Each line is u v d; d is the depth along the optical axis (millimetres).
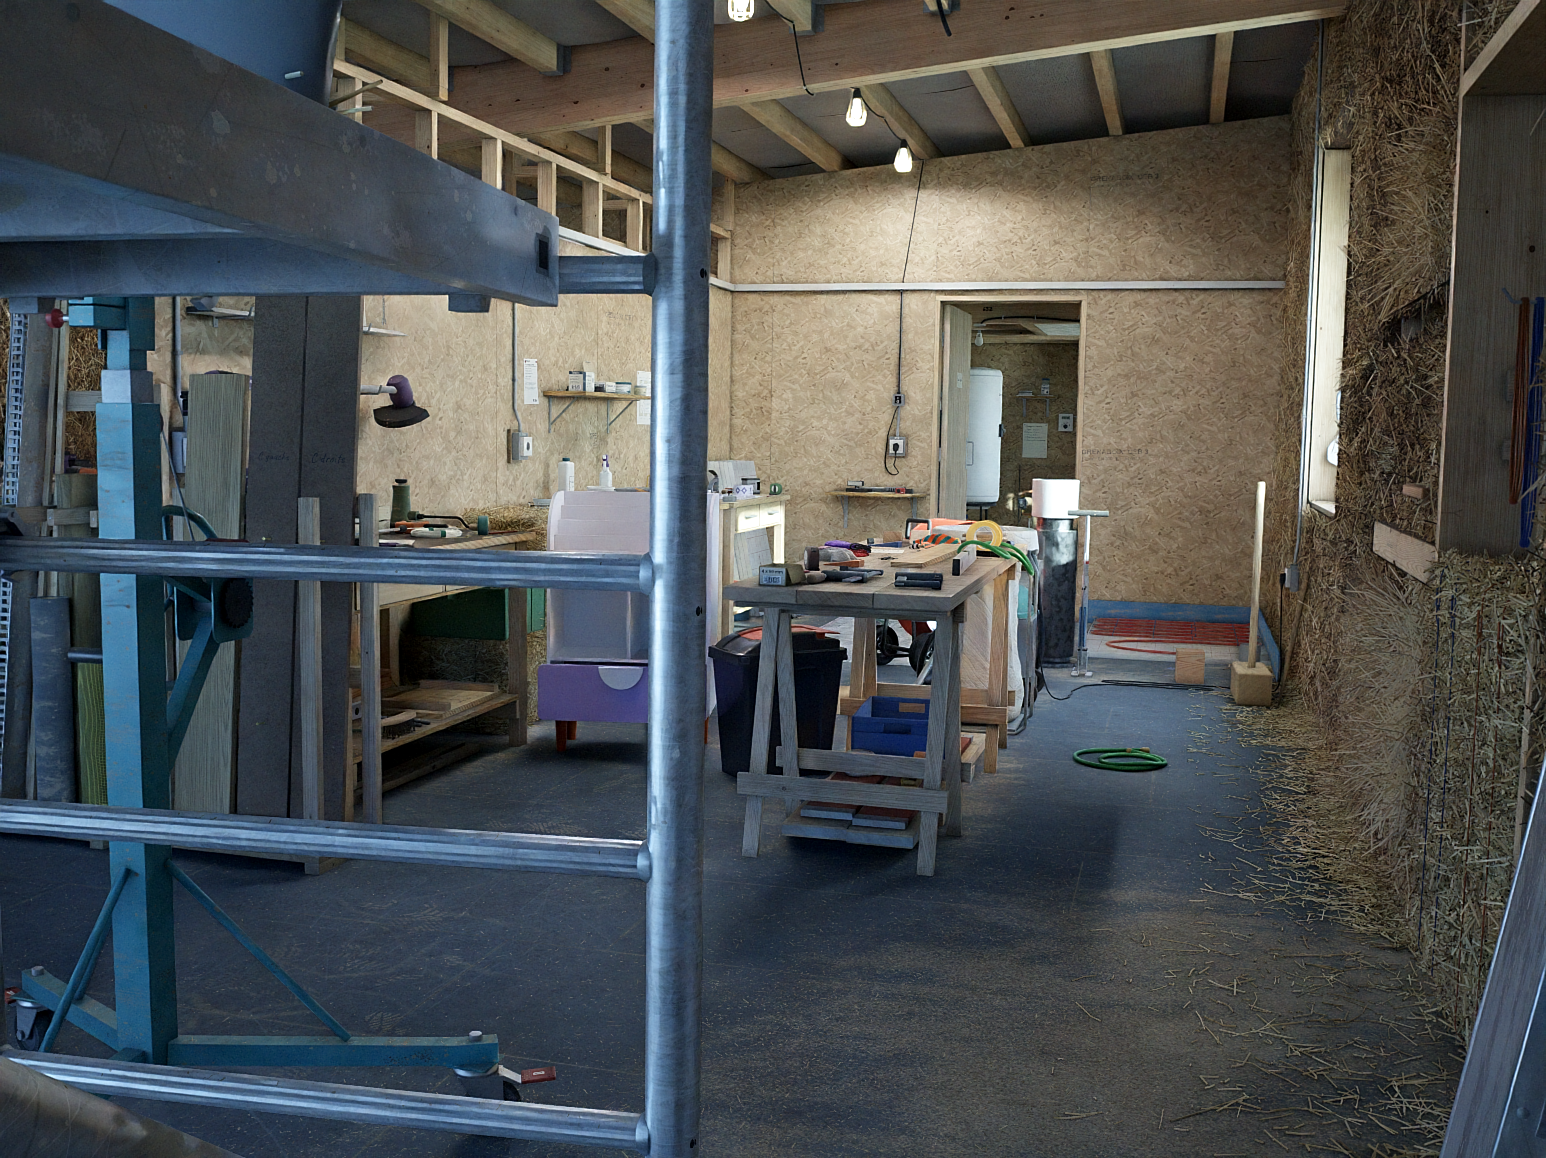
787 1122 2581
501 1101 1383
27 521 4207
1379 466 4321
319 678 3911
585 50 6854
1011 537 5880
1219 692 6992
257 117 743
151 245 1286
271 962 2396
